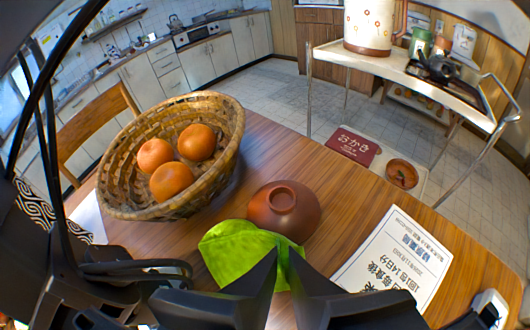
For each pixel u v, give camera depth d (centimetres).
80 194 28.3
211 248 15.7
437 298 10.1
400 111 142.7
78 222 23.2
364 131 131.0
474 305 6.4
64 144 38.3
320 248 17.7
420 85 32.7
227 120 27.4
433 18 82.6
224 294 5.4
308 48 50.0
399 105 149.2
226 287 6.2
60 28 71.8
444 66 26.7
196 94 29.4
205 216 22.2
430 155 104.8
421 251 14.1
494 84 64.9
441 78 32.3
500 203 59.0
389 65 42.7
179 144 25.3
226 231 17.6
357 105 154.9
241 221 18.9
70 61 108.1
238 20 191.3
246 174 25.8
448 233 14.4
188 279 10.4
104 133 146.7
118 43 144.5
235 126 23.0
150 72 155.8
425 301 10.3
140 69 145.9
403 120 133.9
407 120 133.3
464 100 25.6
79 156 131.3
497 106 71.2
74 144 41.9
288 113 158.1
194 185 15.8
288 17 199.6
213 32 183.2
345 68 159.2
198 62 190.1
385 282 13.3
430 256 13.3
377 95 164.0
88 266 5.6
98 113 45.9
